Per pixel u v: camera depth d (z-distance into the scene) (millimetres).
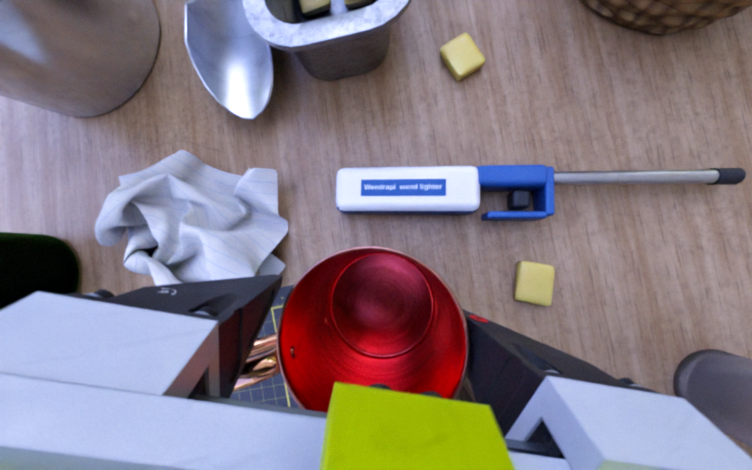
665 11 174
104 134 247
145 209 189
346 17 159
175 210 207
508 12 214
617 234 197
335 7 228
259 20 165
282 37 162
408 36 221
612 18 200
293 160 226
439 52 218
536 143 206
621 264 195
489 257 205
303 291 134
